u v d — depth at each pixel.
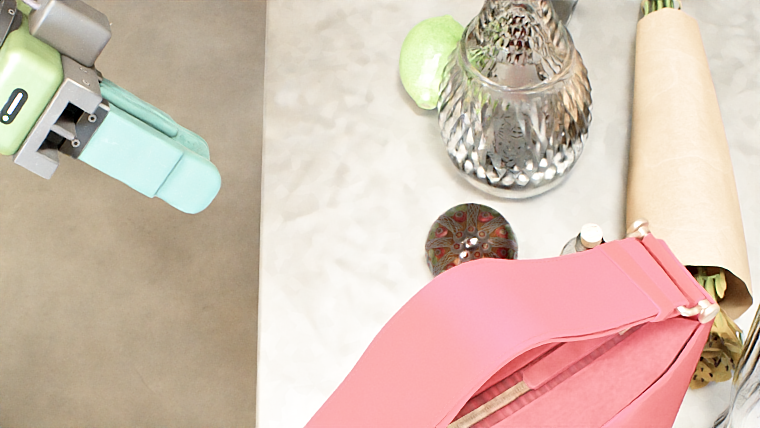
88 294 1.948
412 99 0.996
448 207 0.950
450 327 0.572
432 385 0.580
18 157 0.549
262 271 0.945
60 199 2.031
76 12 0.549
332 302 0.927
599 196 0.939
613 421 0.680
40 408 1.874
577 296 0.613
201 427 1.830
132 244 1.977
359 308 0.922
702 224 0.818
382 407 0.602
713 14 1.003
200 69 2.112
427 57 0.943
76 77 0.543
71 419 1.860
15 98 0.531
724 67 0.978
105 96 0.601
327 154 0.983
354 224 0.953
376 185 0.965
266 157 0.988
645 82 0.911
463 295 0.571
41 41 0.552
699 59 0.915
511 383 0.691
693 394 0.863
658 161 0.859
